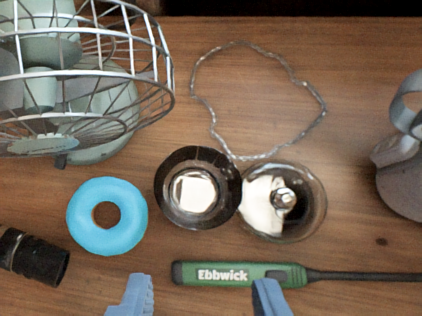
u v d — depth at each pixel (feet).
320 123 1.589
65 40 1.096
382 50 1.580
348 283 1.474
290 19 1.685
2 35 0.810
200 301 1.582
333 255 1.500
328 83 1.607
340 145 1.558
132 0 1.396
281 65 1.662
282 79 1.651
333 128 1.574
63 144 1.129
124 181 1.648
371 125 1.544
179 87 1.748
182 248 1.632
